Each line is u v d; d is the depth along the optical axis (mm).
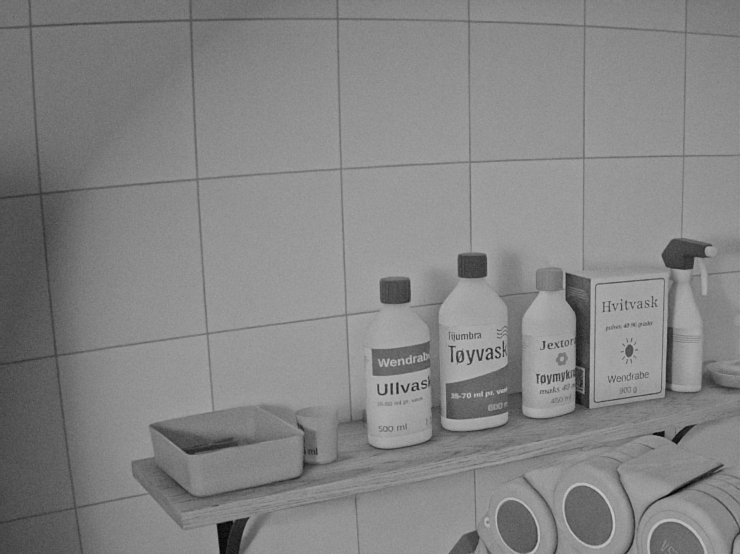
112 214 1312
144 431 1413
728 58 1782
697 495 783
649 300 1634
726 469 832
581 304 1606
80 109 1253
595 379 1625
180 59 1303
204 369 1437
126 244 1333
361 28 1424
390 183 1514
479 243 1619
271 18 1352
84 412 1360
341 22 1406
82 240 1300
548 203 1667
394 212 1530
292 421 1530
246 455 1287
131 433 1403
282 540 1570
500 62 1554
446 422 1523
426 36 1479
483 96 1555
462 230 1598
